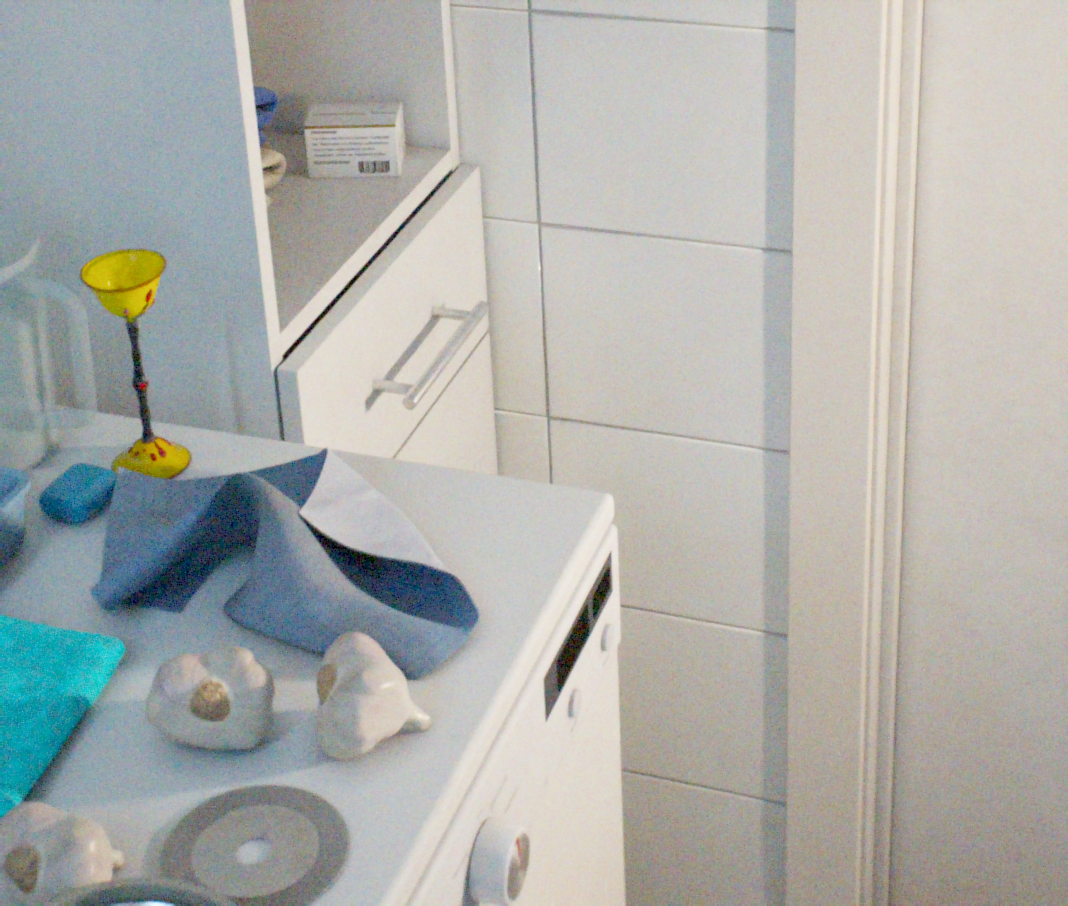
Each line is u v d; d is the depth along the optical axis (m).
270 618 1.205
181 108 1.414
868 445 1.779
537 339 1.864
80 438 1.443
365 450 1.616
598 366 1.853
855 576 1.841
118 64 1.417
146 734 1.147
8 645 1.201
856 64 1.634
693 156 1.729
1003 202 1.741
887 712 1.972
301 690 1.175
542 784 1.247
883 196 1.692
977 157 1.732
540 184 1.794
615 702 1.411
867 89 1.639
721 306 1.781
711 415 1.832
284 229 1.652
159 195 1.452
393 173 1.734
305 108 1.820
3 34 1.441
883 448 1.825
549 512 1.328
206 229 1.450
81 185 1.474
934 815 2.042
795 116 1.672
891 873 2.092
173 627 1.236
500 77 1.763
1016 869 2.034
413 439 1.714
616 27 1.703
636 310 1.814
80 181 1.472
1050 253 1.745
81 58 1.426
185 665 1.116
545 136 1.771
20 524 1.308
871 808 1.997
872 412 1.773
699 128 1.716
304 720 1.151
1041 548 1.870
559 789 1.299
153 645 1.221
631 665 1.986
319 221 1.663
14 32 1.437
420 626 1.196
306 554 1.212
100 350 1.534
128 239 1.479
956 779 2.013
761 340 1.781
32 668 1.183
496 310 1.867
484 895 1.127
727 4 1.659
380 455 1.647
